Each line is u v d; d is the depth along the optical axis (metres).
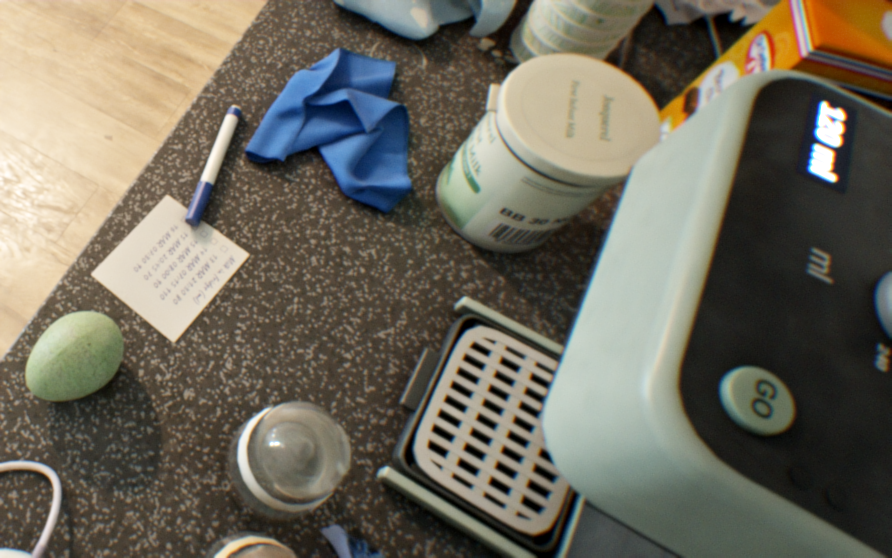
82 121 1.724
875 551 0.178
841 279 0.216
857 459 0.190
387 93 0.604
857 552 0.180
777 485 0.189
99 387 0.470
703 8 0.631
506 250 0.528
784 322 0.211
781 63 0.423
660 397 0.205
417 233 0.544
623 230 0.285
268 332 0.512
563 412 0.250
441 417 0.474
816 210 0.228
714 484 0.193
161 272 0.539
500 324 0.487
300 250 0.543
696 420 0.199
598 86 0.448
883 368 0.202
